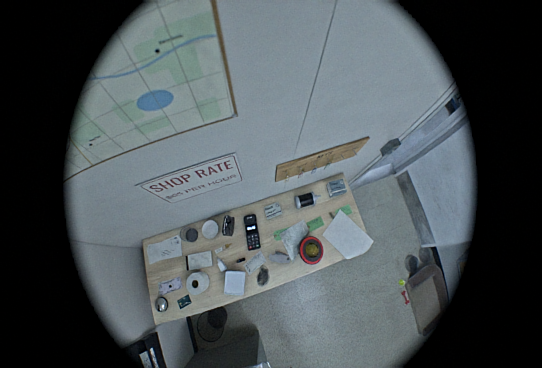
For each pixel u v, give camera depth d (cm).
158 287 108.3
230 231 108.5
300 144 70.5
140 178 54.1
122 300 101.1
